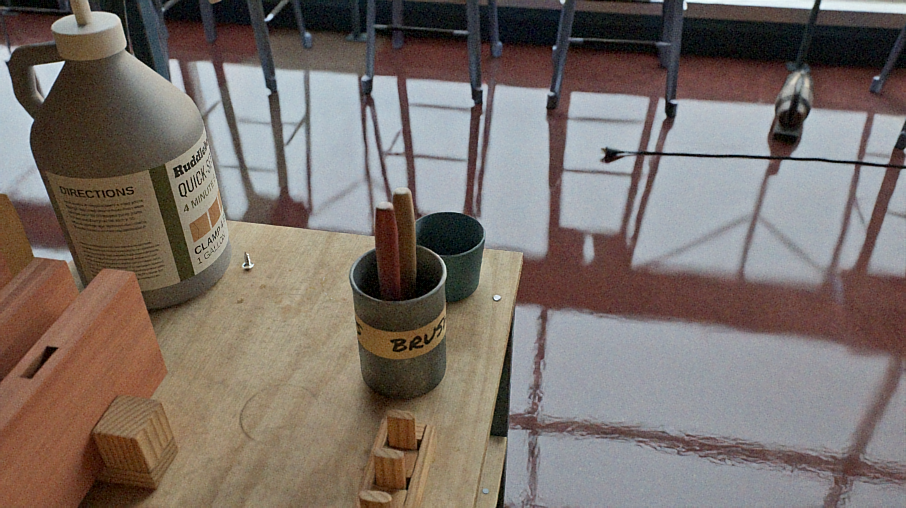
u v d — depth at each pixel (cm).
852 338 172.6
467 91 273.4
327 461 61.0
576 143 243.4
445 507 57.6
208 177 73.4
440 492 58.6
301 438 62.8
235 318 74.4
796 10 282.8
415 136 247.4
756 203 215.8
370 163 234.1
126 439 55.5
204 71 287.6
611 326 175.9
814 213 211.7
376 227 57.8
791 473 143.9
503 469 99.9
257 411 65.1
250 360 69.9
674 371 164.6
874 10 278.5
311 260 81.6
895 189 221.1
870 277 189.6
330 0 312.6
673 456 147.0
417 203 216.5
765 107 262.4
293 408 65.3
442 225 78.3
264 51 266.9
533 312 179.8
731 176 227.2
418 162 234.5
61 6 309.2
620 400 158.2
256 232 85.7
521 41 307.5
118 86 65.4
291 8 317.4
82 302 56.5
